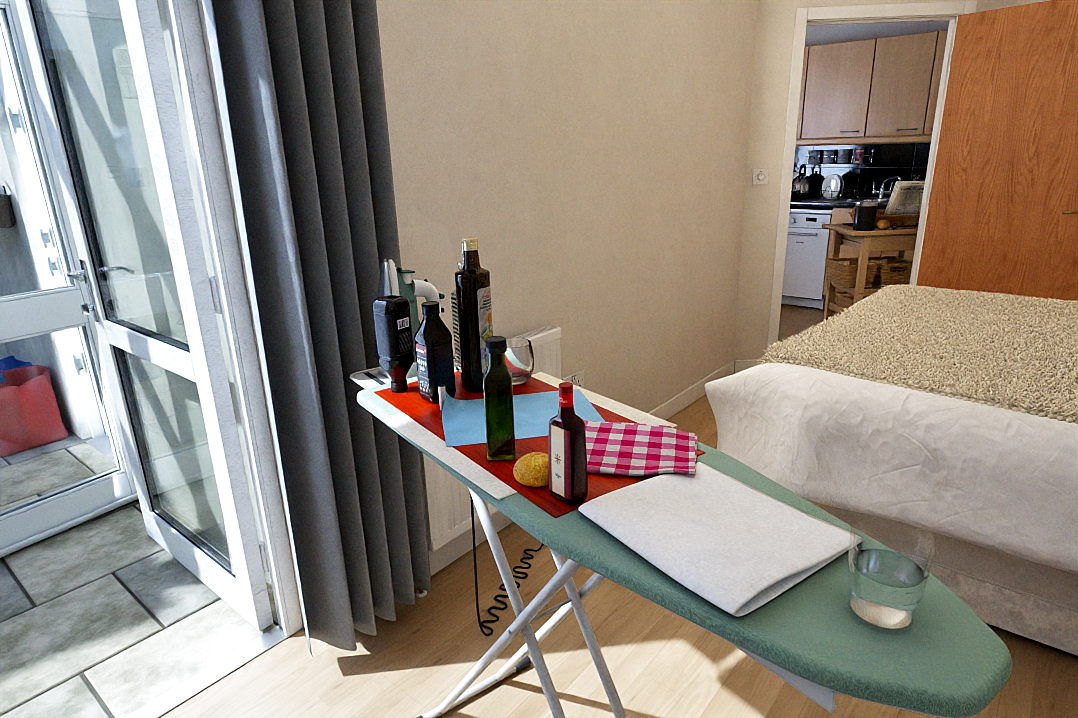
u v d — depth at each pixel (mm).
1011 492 1669
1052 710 1623
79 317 2464
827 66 5174
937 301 2842
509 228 2224
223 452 1774
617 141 2631
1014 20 3175
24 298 2313
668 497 912
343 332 1640
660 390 3320
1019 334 2410
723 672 1771
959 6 3360
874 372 2016
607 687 1263
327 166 1506
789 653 648
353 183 1579
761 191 3693
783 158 3623
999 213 3389
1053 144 3151
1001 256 3422
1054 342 2286
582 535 851
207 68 1496
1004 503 1680
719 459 1044
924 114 4842
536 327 2437
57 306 2398
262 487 1794
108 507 2639
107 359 2242
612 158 2625
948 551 1889
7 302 2271
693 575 737
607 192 2640
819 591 732
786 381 2061
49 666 1865
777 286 3844
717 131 3302
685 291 3341
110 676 1822
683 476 970
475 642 1907
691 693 1706
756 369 2185
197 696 1745
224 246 1598
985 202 3430
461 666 1819
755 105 3553
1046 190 3210
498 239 2192
